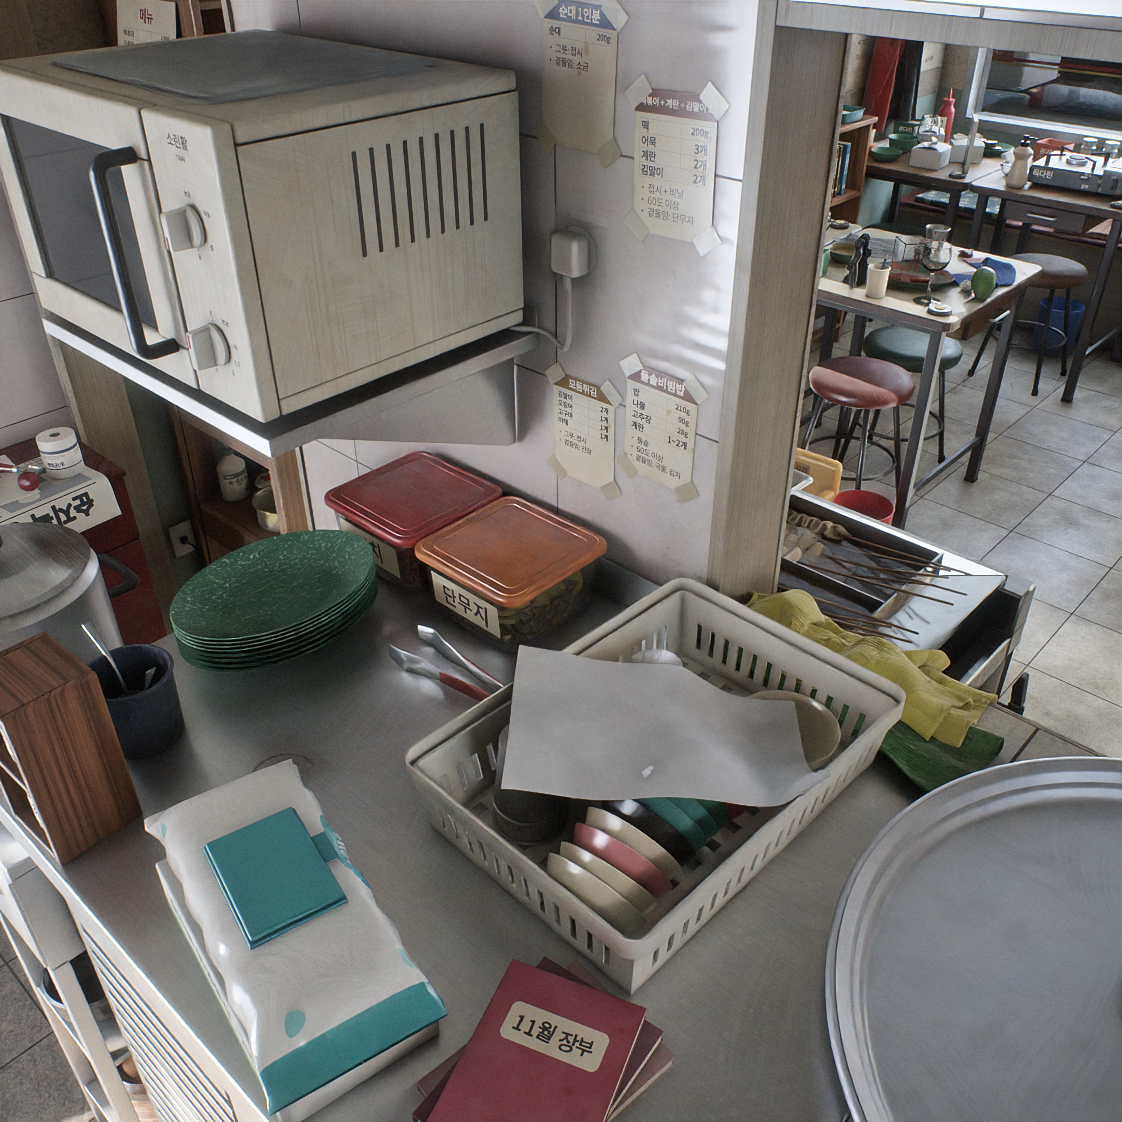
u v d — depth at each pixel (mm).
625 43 915
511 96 996
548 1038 746
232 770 1011
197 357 910
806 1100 743
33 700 842
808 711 1044
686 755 899
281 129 834
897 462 3258
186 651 1095
